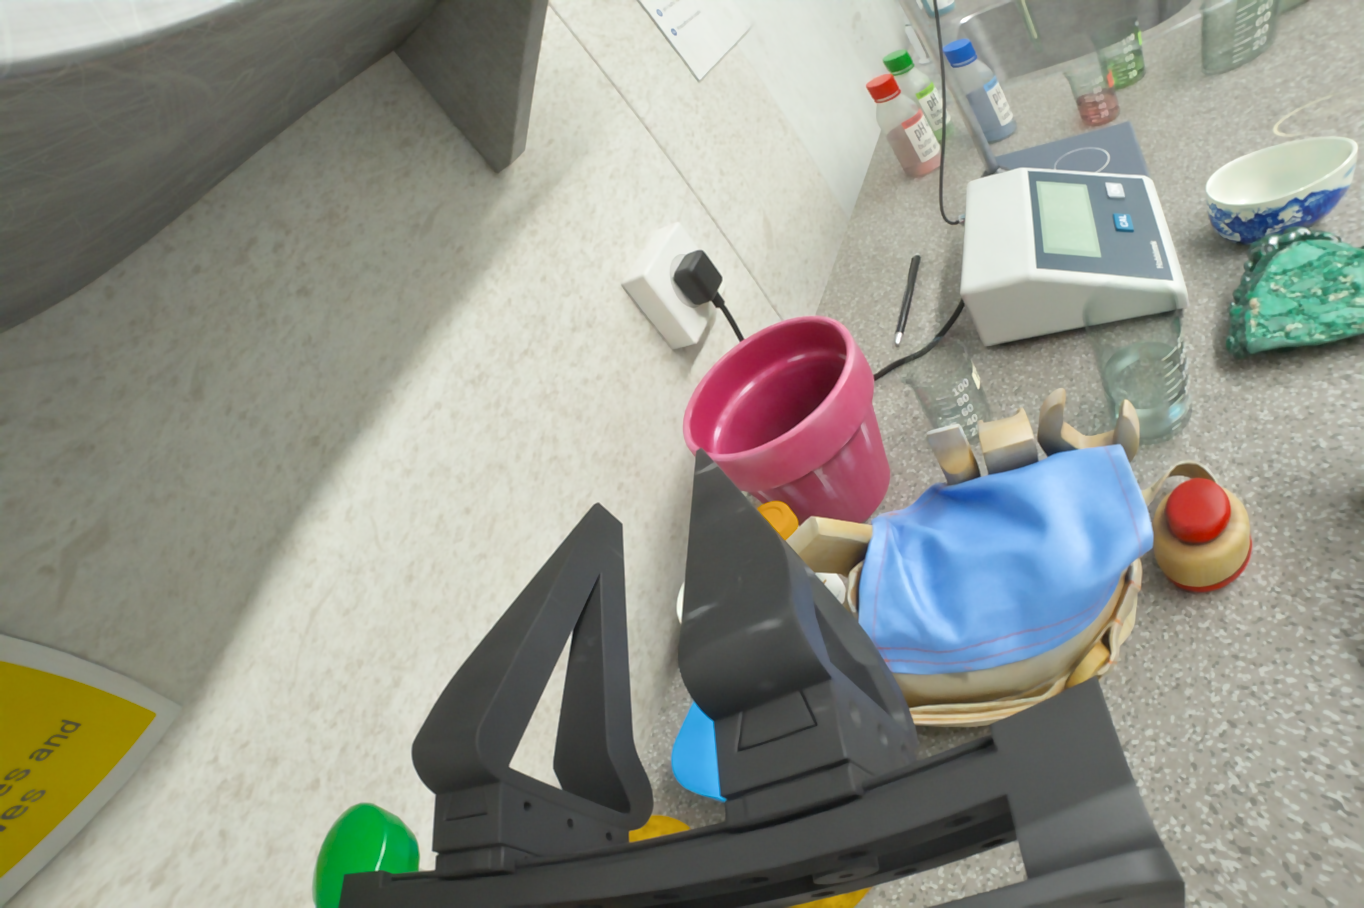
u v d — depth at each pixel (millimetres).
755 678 97
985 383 567
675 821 403
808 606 104
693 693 100
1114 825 63
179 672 321
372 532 434
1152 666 335
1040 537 314
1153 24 1083
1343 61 548
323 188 418
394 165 463
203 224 352
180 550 331
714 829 95
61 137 178
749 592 106
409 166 473
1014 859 314
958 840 92
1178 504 335
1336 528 318
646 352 649
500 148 511
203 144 267
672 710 535
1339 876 249
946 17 1301
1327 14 604
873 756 96
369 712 412
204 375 351
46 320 293
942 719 340
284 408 393
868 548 366
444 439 484
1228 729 290
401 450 457
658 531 637
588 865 98
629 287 630
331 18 258
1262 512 344
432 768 120
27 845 274
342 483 421
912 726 126
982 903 58
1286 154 459
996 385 558
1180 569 331
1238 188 487
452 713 127
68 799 281
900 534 378
